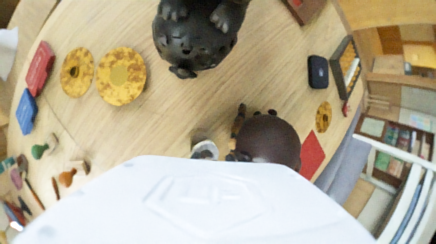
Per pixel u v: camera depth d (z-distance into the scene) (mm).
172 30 116
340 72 273
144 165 62
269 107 263
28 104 113
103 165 202
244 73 239
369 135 1368
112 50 169
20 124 104
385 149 685
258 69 244
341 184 700
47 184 159
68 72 155
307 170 337
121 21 170
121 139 205
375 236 436
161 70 205
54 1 117
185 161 76
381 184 875
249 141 177
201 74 221
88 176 195
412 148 527
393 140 939
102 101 187
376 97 1625
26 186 121
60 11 116
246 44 230
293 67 263
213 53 135
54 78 146
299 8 227
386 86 1263
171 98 216
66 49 146
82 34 151
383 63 1436
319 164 352
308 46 266
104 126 194
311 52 271
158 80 206
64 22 129
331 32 284
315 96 295
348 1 1015
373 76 1480
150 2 176
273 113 193
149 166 62
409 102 799
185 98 222
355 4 945
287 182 52
